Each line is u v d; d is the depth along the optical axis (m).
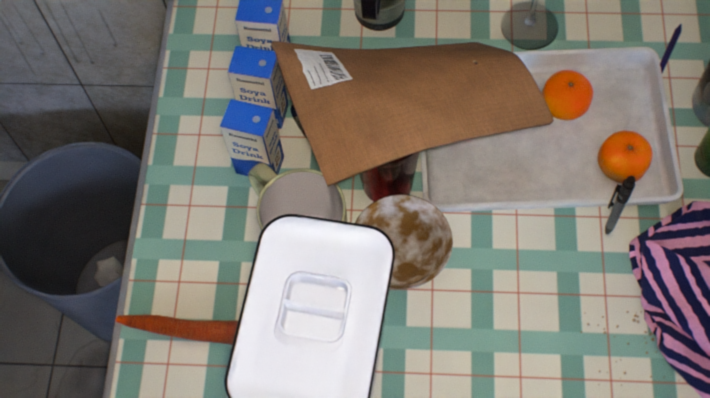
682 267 1.077
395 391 1.057
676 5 1.264
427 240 1.114
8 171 1.996
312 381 0.865
